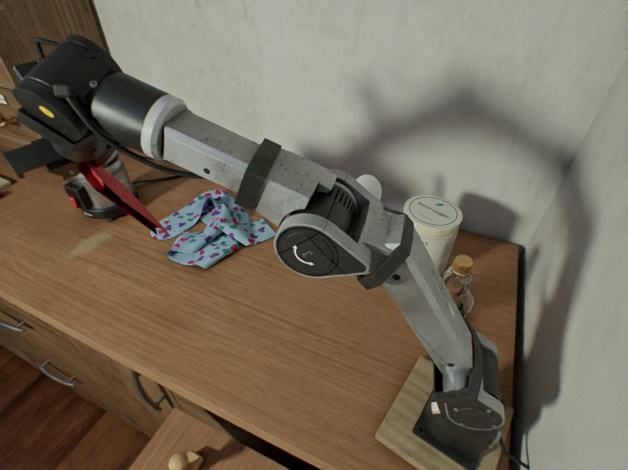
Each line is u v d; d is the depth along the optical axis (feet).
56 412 4.509
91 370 3.098
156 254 2.570
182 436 1.949
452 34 2.127
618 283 1.282
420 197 2.322
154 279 2.388
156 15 2.894
